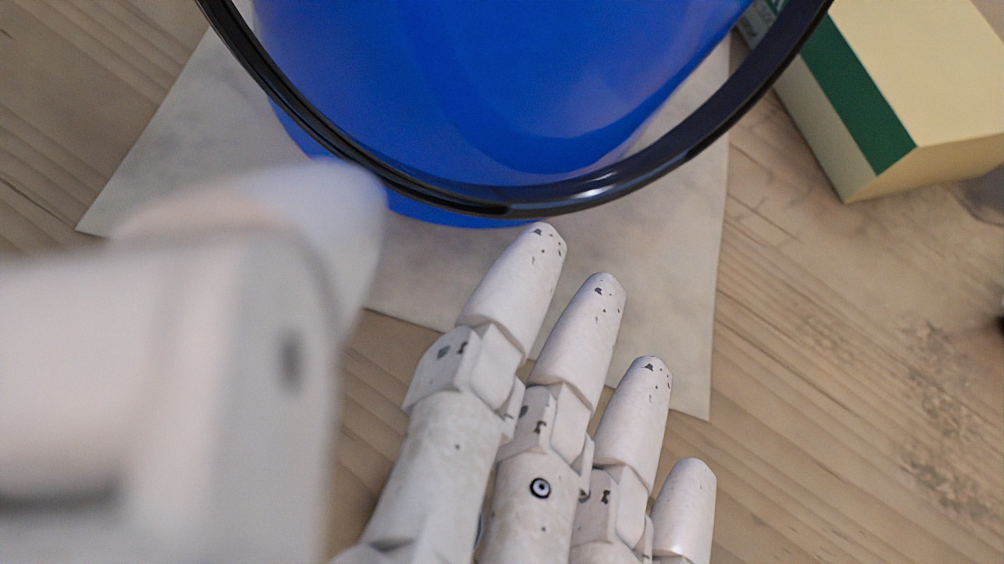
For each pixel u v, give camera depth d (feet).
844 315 1.269
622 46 0.753
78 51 1.077
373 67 0.821
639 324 1.130
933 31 1.417
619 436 0.430
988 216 1.516
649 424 0.443
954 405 1.244
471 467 0.306
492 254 1.113
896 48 1.349
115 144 1.024
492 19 0.704
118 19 1.124
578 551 0.378
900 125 1.251
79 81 1.054
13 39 1.056
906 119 1.252
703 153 1.352
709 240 1.254
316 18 0.810
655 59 0.802
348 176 0.167
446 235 1.106
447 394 0.327
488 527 0.341
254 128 1.097
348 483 0.899
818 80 1.391
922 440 1.188
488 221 1.105
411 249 1.076
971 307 1.371
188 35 1.148
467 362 0.340
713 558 0.989
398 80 0.822
